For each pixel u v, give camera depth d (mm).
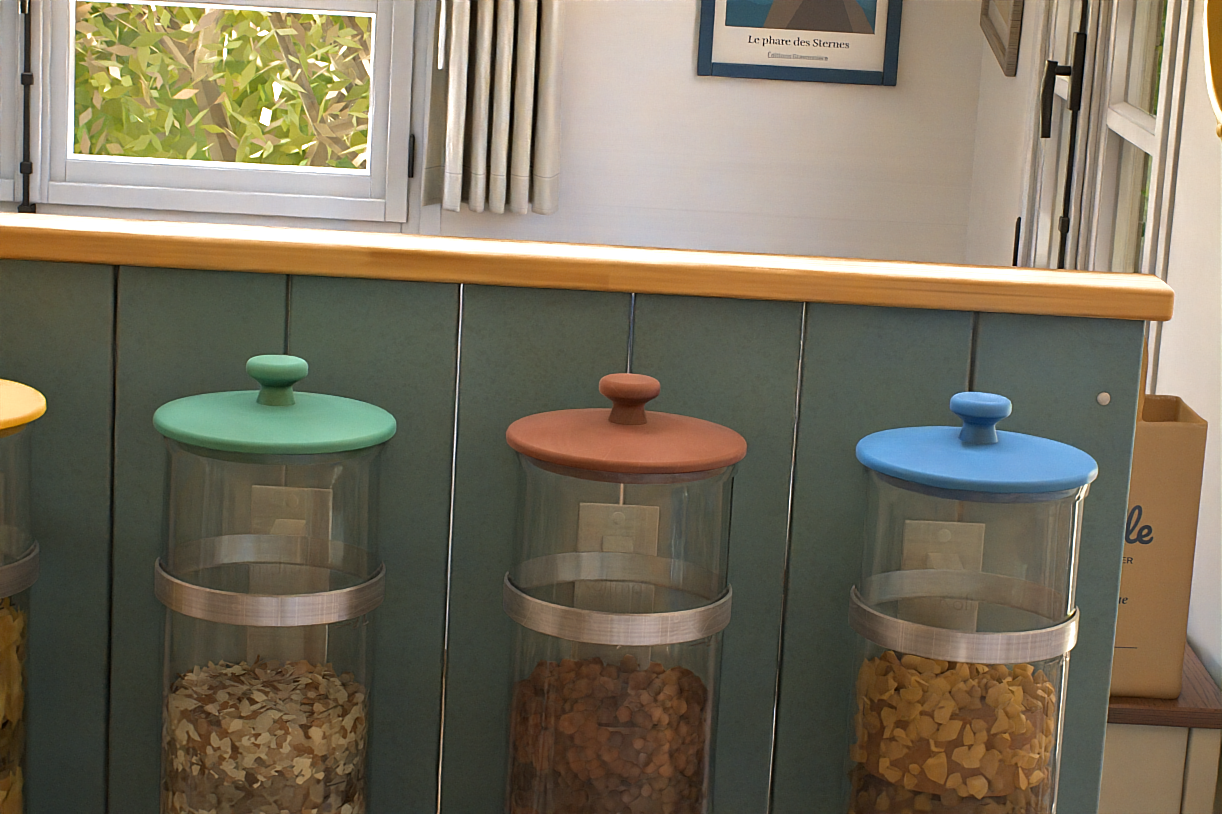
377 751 1694
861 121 5608
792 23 5555
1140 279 1650
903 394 1648
